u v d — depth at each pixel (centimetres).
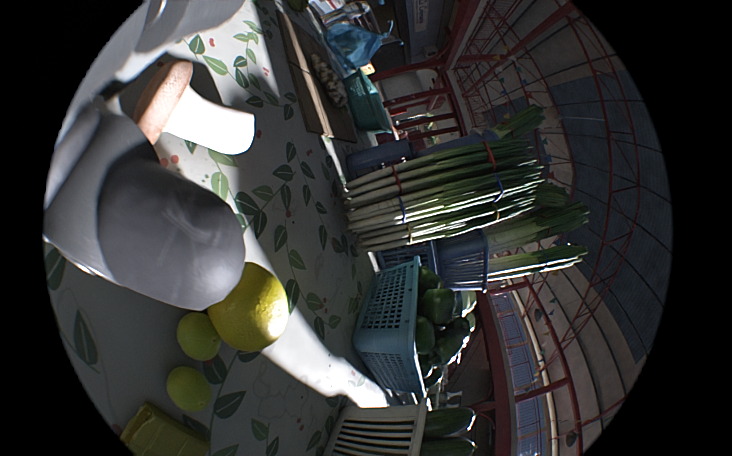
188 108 8.1
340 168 44.4
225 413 9.2
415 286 38.2
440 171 36.1
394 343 29.7
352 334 35.1
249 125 14.4
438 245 62.9
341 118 49.0
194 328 8.7
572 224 38.4
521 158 31.9
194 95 8.1
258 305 11.1
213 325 10.4
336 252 35.9
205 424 6.8
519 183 31.5
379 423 21.1
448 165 33.7
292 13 29.6
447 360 30.5
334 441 18.2
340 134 46.1
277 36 24.3
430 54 565.7
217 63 13.2
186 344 7.8
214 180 15.1
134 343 5.1
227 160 16.6
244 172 18.9
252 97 19.9
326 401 22.4
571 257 41.1
